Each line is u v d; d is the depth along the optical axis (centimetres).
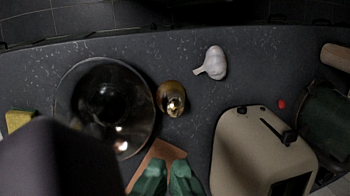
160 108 39.0
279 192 32.0
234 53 40.0
